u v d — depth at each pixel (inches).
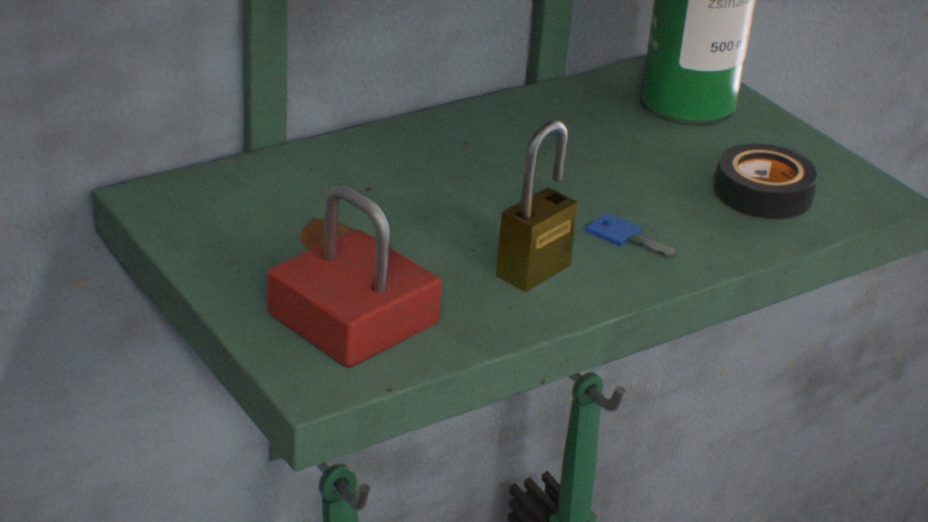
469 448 51.93
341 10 40.79
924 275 61.75
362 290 33.78
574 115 43.45
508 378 34.56
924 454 68.68
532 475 54.43
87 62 37.54
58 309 40.50
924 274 61.72
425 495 51.88
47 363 41.12
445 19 42.77
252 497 47.59
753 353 58.02
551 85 44.84
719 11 41.58
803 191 39.45
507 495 54.21
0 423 41.22
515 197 39.67
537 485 53.22
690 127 43.32
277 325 34.57
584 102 44.12
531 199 35.47
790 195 39.31
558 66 45.19
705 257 37.95
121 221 37.60
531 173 35.06
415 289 33.97
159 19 38.04
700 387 57.25
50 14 36.42
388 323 33.66
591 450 50.19
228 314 34.78
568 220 36.35
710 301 37.14
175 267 36.15
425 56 43.02
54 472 42.99
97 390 42.44
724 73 42.68
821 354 60.49
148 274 36.76
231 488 46.93
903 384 64.86
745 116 44.06
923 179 58.56
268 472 47.44
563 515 51.36
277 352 33.77
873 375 63.26
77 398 42.21
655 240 38.44
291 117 41.57
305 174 39.93
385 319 33.53
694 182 40.86
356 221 38.27
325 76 41.53
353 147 41.21
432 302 34.45
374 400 32.67
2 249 38.74
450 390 33.73
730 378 58.00
